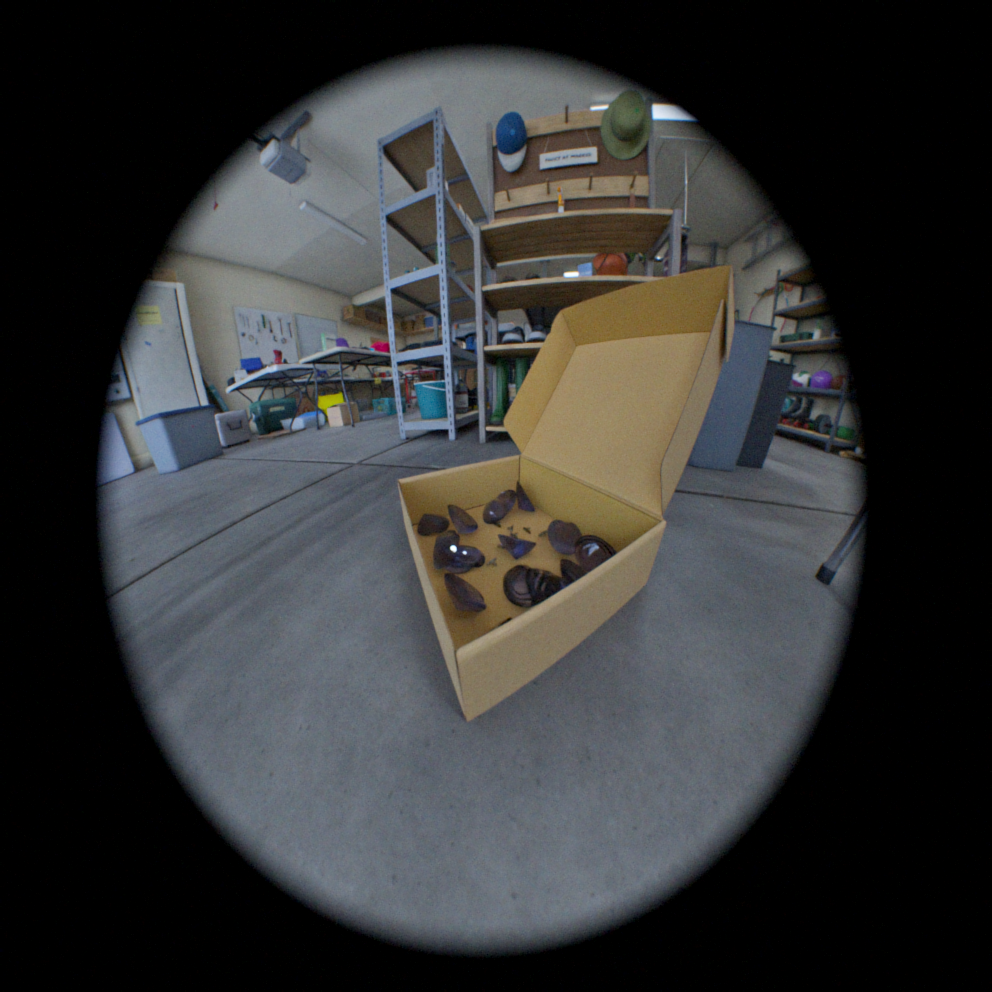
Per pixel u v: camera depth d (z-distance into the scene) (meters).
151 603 0.241
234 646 0.214
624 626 0.246
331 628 0.256
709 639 0.210
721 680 0.169
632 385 0.364
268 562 0.363
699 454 0.743
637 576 0.264
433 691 0.199
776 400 0.632
